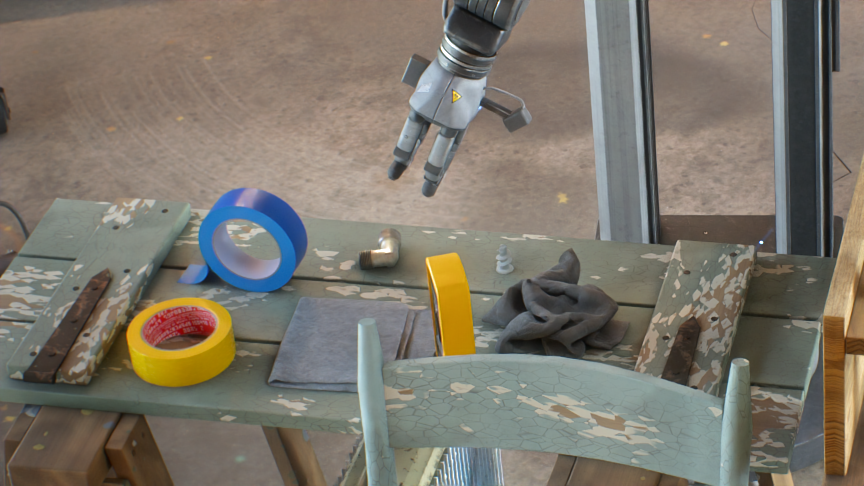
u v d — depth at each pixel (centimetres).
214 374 266.4
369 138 434.5
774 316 271.1
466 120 270.4
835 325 211.4
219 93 449.5
